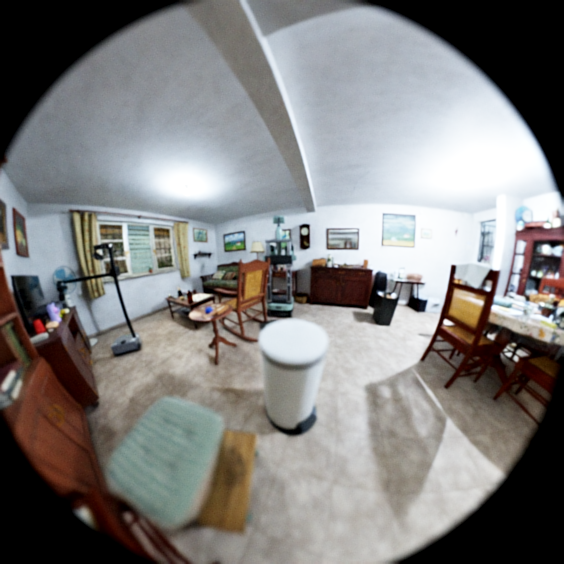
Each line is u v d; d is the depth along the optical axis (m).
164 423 0.290
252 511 0.214
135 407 0.595
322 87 0.385
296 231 2.943
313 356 0.466
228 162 1.160
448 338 0.678
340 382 0.933
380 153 0.857
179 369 1.066
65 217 0.774
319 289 2.653
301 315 2.305
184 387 0.880
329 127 0.699
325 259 2.718
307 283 3.151
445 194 1.088
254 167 1.303
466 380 0.517
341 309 2.453
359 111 0.498
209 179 1.438
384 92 0.308
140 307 2.078
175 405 0.361
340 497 0.239
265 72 0.275
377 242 2.303
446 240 1.630
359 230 2.376
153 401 0.689
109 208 1.338
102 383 0.664
